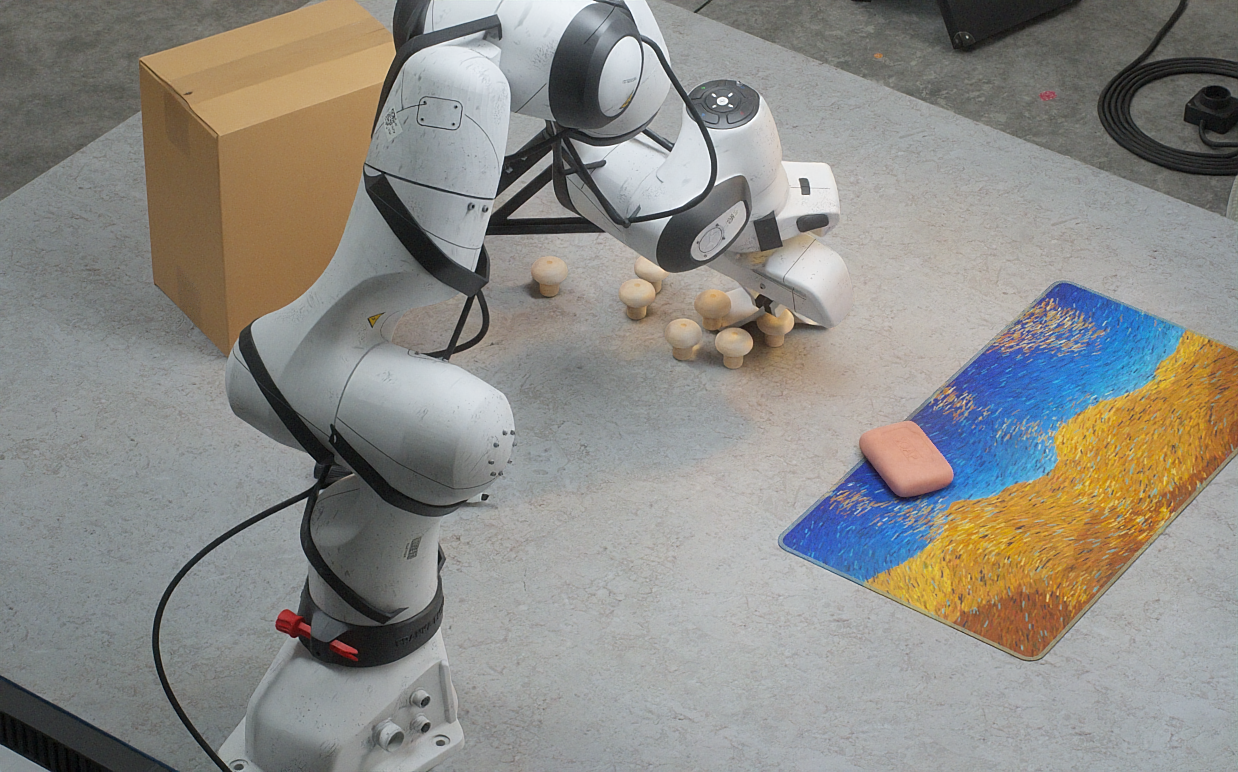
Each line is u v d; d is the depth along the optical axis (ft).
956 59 19.047
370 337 9.773
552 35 9.709
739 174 11.003
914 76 18.905
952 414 11.655
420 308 12.052
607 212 10.850
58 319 11.952
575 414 11.614
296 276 11.752
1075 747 10.427
